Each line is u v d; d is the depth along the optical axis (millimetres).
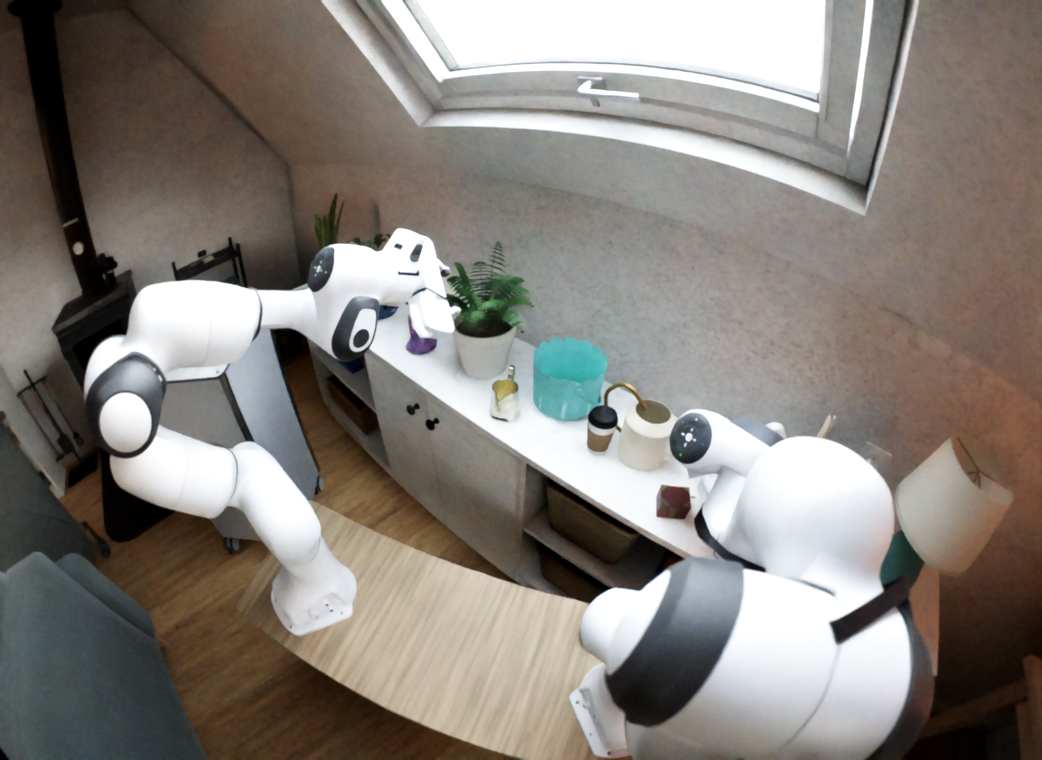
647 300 987
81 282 1082
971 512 322
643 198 847
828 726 95
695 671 131
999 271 292
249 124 1682
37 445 1035
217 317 389
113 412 249
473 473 1124
